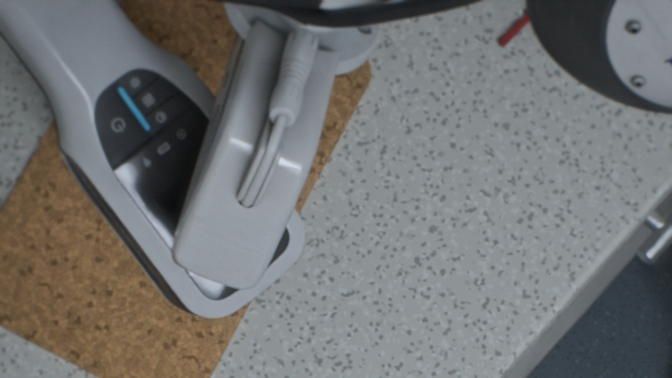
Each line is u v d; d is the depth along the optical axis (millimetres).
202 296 765
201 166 680
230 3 689
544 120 908
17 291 885
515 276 892
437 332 886
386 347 884
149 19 914
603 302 1818
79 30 732
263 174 631
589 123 908
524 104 910
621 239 898
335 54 679
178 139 754
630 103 576
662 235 999
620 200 900
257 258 669
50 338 880
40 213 893
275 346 883
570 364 1804
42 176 897
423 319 887
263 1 655
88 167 748
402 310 888
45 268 887
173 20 914
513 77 913
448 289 890
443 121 908
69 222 892
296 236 777
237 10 686
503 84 912
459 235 896
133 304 884
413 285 890
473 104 910
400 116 908
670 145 906
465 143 906
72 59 733
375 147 905
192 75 758
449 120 908
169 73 749
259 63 660
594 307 1817
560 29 562
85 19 733
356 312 887
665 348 1809
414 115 908
